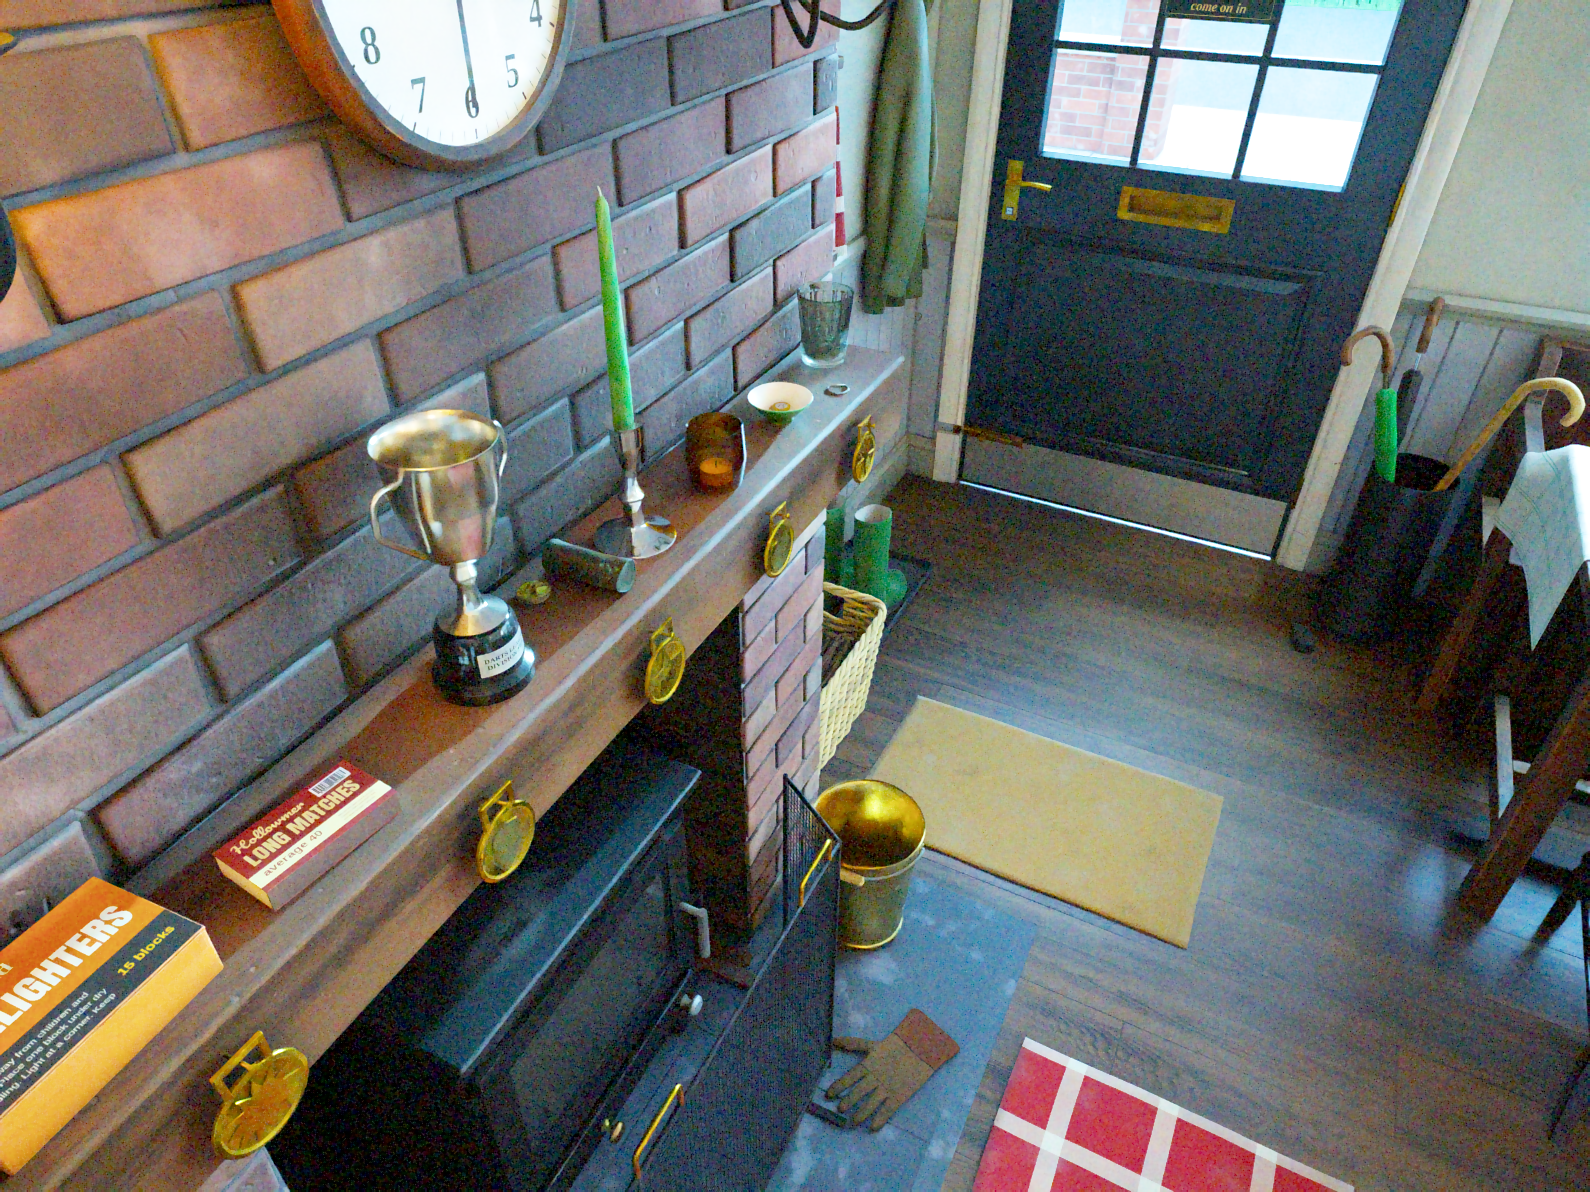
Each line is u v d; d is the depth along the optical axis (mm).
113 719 739
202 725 812
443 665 928
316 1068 1506
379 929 816
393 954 841
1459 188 2544
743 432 1348
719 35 1166
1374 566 2792
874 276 2807
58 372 642
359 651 927
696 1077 1273
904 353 3353
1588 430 2644
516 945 1352
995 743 2589
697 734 1874
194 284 710
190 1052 683
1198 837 2360
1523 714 2626
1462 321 2677
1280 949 2139
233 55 686
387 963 837
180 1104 687
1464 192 2544
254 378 769
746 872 2033
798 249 1480
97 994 661
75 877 746
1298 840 2364
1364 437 2932
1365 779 2514
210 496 755
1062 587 3120
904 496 3526
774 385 1393
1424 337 2605
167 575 744
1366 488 2757
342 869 792
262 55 703
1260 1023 2010
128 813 768
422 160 794
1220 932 2169
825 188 1501
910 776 2498
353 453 860
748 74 1239
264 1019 733
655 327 1207
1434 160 2521
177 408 715
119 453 696
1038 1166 1791
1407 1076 1933
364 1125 1545
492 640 914
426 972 1321
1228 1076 1927
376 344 860
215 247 710
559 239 1027
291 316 774
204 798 824
